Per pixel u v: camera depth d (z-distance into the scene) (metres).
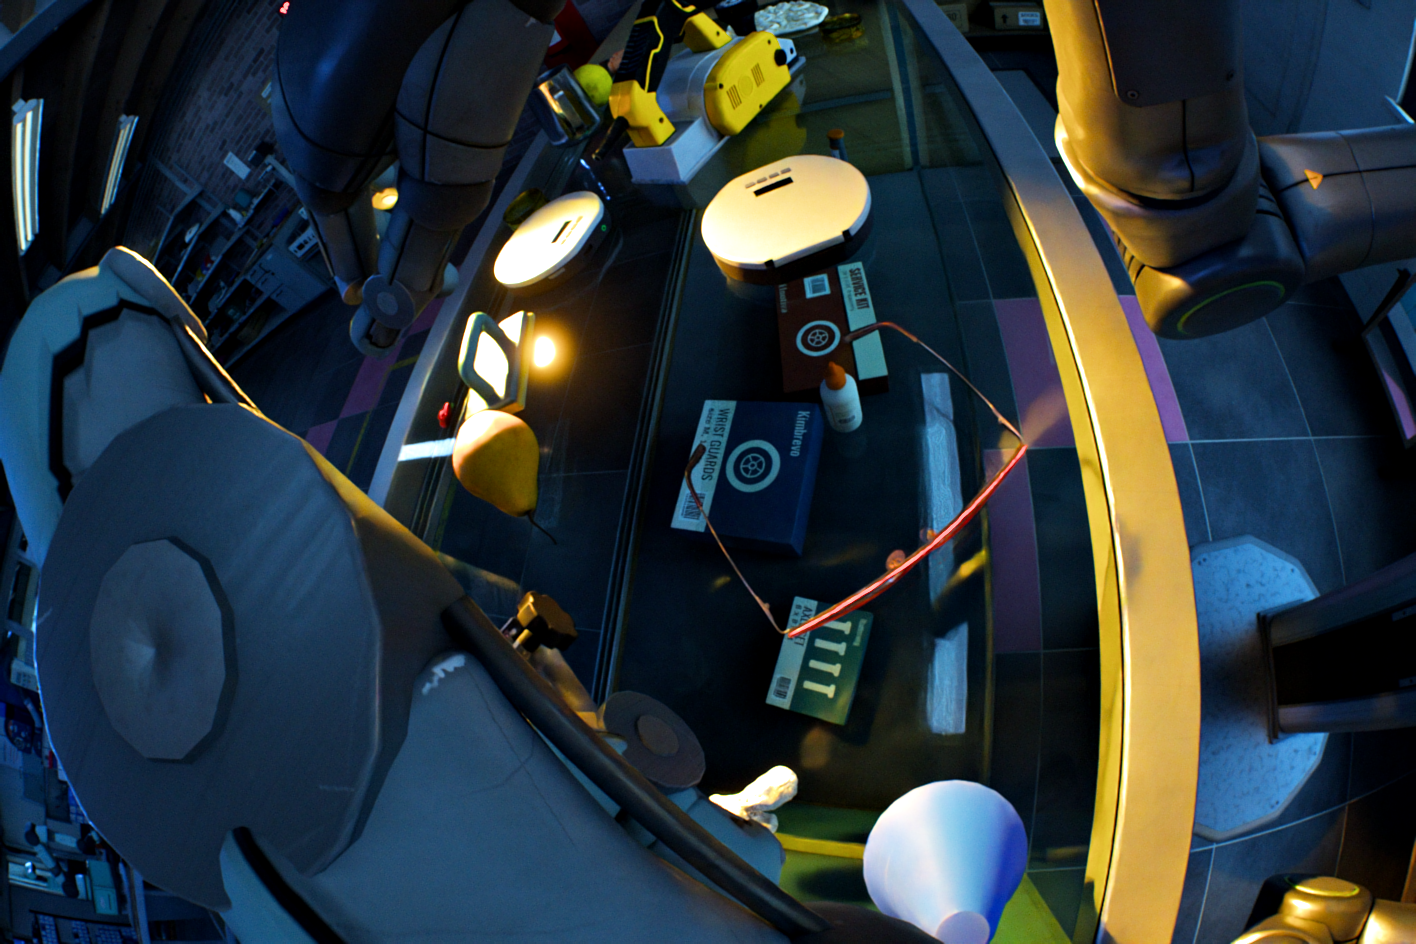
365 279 0.139
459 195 0.103
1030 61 1.664
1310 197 0.096
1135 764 0.157
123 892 0.860
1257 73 0.733
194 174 2.752
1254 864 0.453
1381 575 0.245
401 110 0.077
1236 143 0.076
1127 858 0.139
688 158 0.447
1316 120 0.537
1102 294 0.249
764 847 0.054
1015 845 0.159
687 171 0.454
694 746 0.066
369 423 2.443
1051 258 0.273
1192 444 0.905
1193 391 0.941
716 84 0.401
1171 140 0.090
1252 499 0.779
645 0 0.362
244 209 3.321
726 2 0.425
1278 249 0.108
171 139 2.289
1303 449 0.723
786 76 0.461
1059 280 0.265
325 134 0.075
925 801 0.187
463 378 0.388
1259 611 0.543
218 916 1.335
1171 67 0.065
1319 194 0.091
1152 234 0.132
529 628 0.239
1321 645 0.360
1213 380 0.918
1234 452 0.838
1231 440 0.852
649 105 0.402
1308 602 0.418
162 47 1.319
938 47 0.422
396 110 0.078
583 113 0.576
